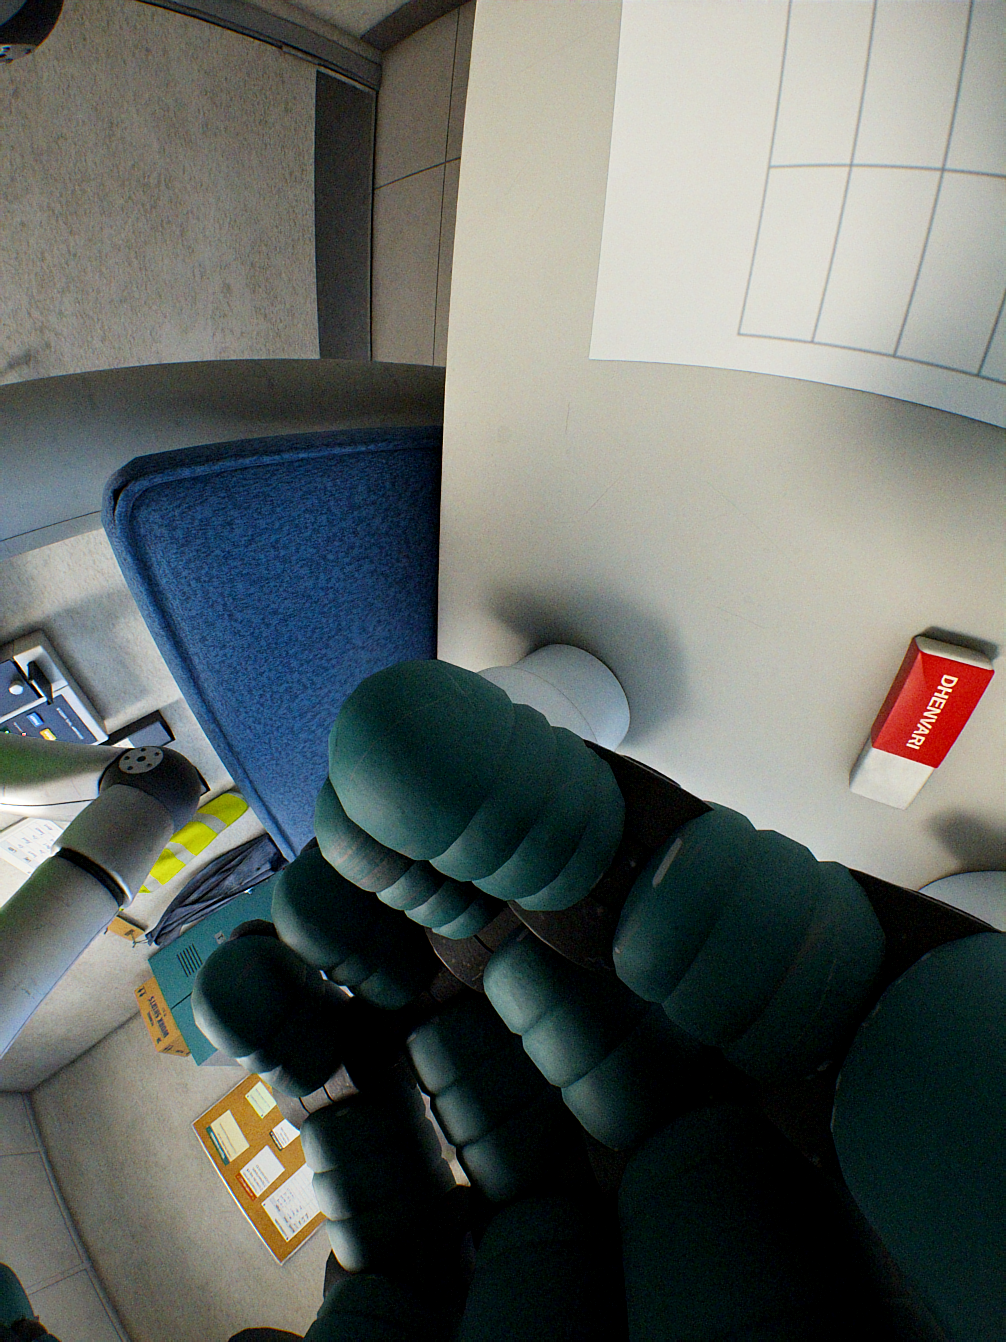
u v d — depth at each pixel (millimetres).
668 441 124
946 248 52
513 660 231
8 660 672
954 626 88
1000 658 82
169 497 134
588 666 181
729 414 108
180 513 138
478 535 205
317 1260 957
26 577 700
